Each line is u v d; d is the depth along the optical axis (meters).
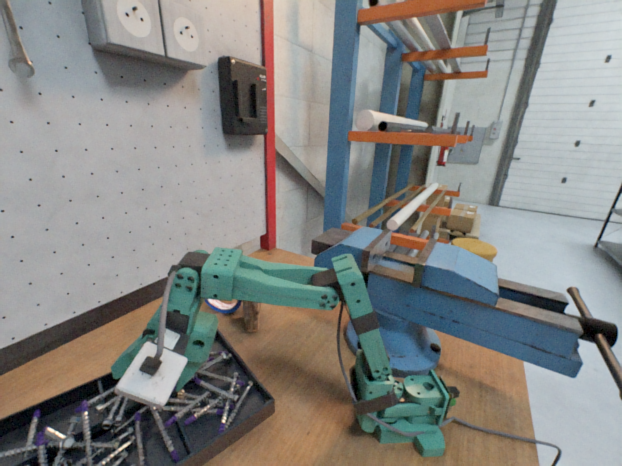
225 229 0.735
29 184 0.394
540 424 1.323
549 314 0.364
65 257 0.449
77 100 0.420
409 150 2.174
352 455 0.345
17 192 0.386
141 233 0.546
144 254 0.560
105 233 0.491
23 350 0.593
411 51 1.453
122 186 0.499
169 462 0.327
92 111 0.438
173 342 0.240
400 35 1.225
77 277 0.469
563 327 0.343
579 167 4.672
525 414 0.405
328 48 1.340
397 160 2.420
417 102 2.049
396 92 1.542
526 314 0.362
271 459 0.338
